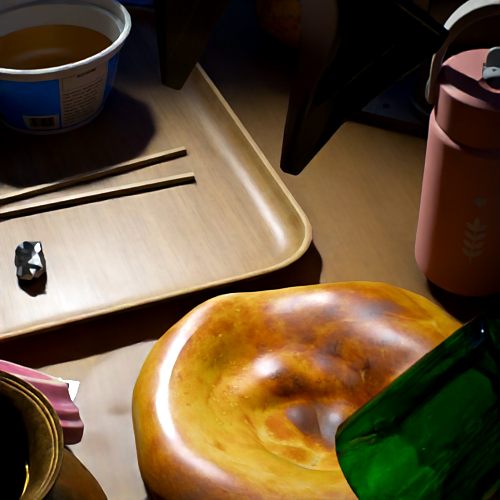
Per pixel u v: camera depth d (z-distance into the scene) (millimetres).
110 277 752
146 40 1006
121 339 711
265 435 613
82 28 943
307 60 379
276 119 900
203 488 559
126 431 649
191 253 767
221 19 1039
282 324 668
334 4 341
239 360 653
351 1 354
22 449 476
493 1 613
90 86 866
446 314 710
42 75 834
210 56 986
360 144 866
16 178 849
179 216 800
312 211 803
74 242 784
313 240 777
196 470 567
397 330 640
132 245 778
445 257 696
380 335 641
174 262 761
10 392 483
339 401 636
